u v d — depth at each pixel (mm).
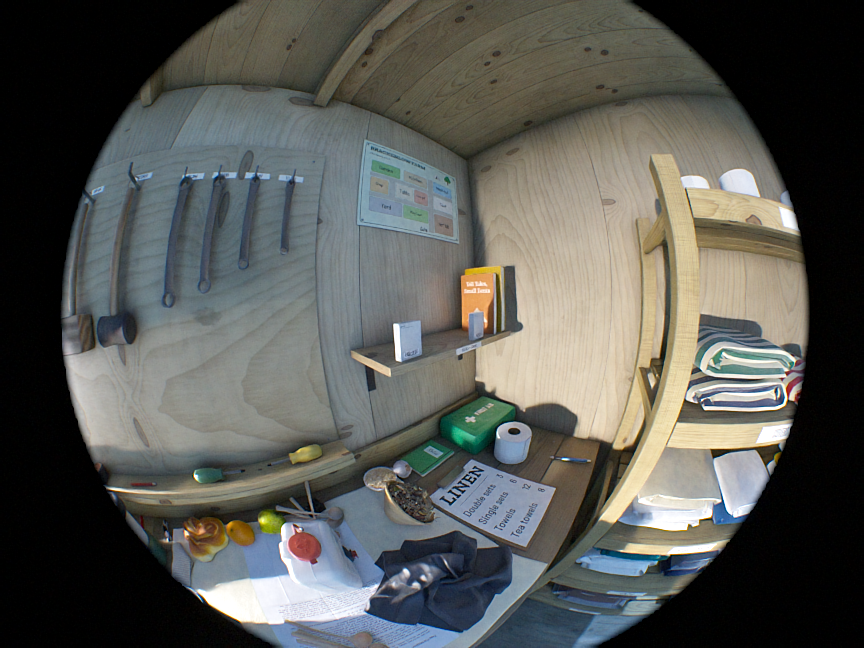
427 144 655
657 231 236
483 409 761
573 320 613
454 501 408
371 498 412
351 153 462
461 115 542
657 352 404
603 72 196
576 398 607
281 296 380
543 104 439
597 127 401
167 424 153
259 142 278
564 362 641
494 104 478
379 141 516
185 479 132
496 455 569
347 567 145
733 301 179
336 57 220
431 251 702
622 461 406
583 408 586
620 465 394
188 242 211
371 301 557
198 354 243
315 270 444
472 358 899
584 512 472
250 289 329
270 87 223
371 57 253
